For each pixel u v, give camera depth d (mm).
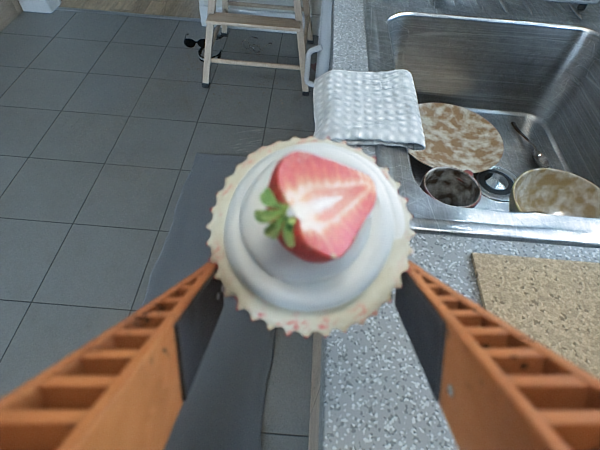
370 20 640
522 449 59
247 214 112
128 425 69
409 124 462
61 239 1432
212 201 1572
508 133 758
